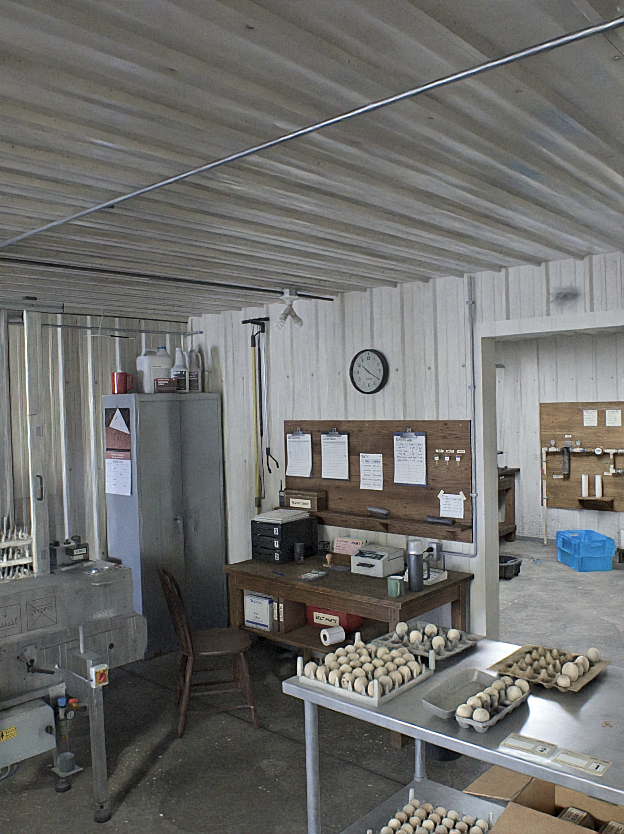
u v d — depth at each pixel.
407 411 4.292
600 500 7.691
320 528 4.772
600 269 3.486
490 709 1.944
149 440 4.868
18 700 2.884
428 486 4.167
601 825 2.076
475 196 2.432
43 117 1.645
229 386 5.356
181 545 5.067
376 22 1.277
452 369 4.073
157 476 4.916
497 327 3.849
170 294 4.446
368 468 4.456
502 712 1.895
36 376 3.017
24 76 1.400
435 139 1.885
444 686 2.061
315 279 4.060
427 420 4.156
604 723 1.874
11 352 4.590
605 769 1.634
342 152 1.973
